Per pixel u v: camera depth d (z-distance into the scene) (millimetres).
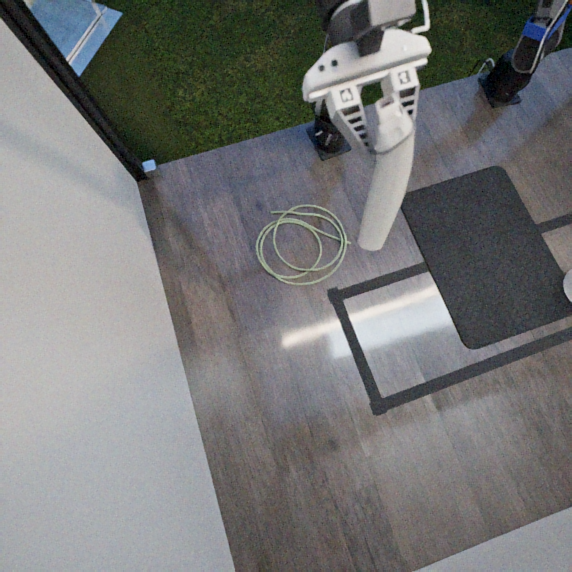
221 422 648
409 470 628
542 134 809
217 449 636
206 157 791
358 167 785
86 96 540
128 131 1165
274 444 638
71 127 514
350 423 648
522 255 728
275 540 600
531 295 707
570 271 712
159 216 753
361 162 789
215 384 665
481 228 744
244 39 1958
